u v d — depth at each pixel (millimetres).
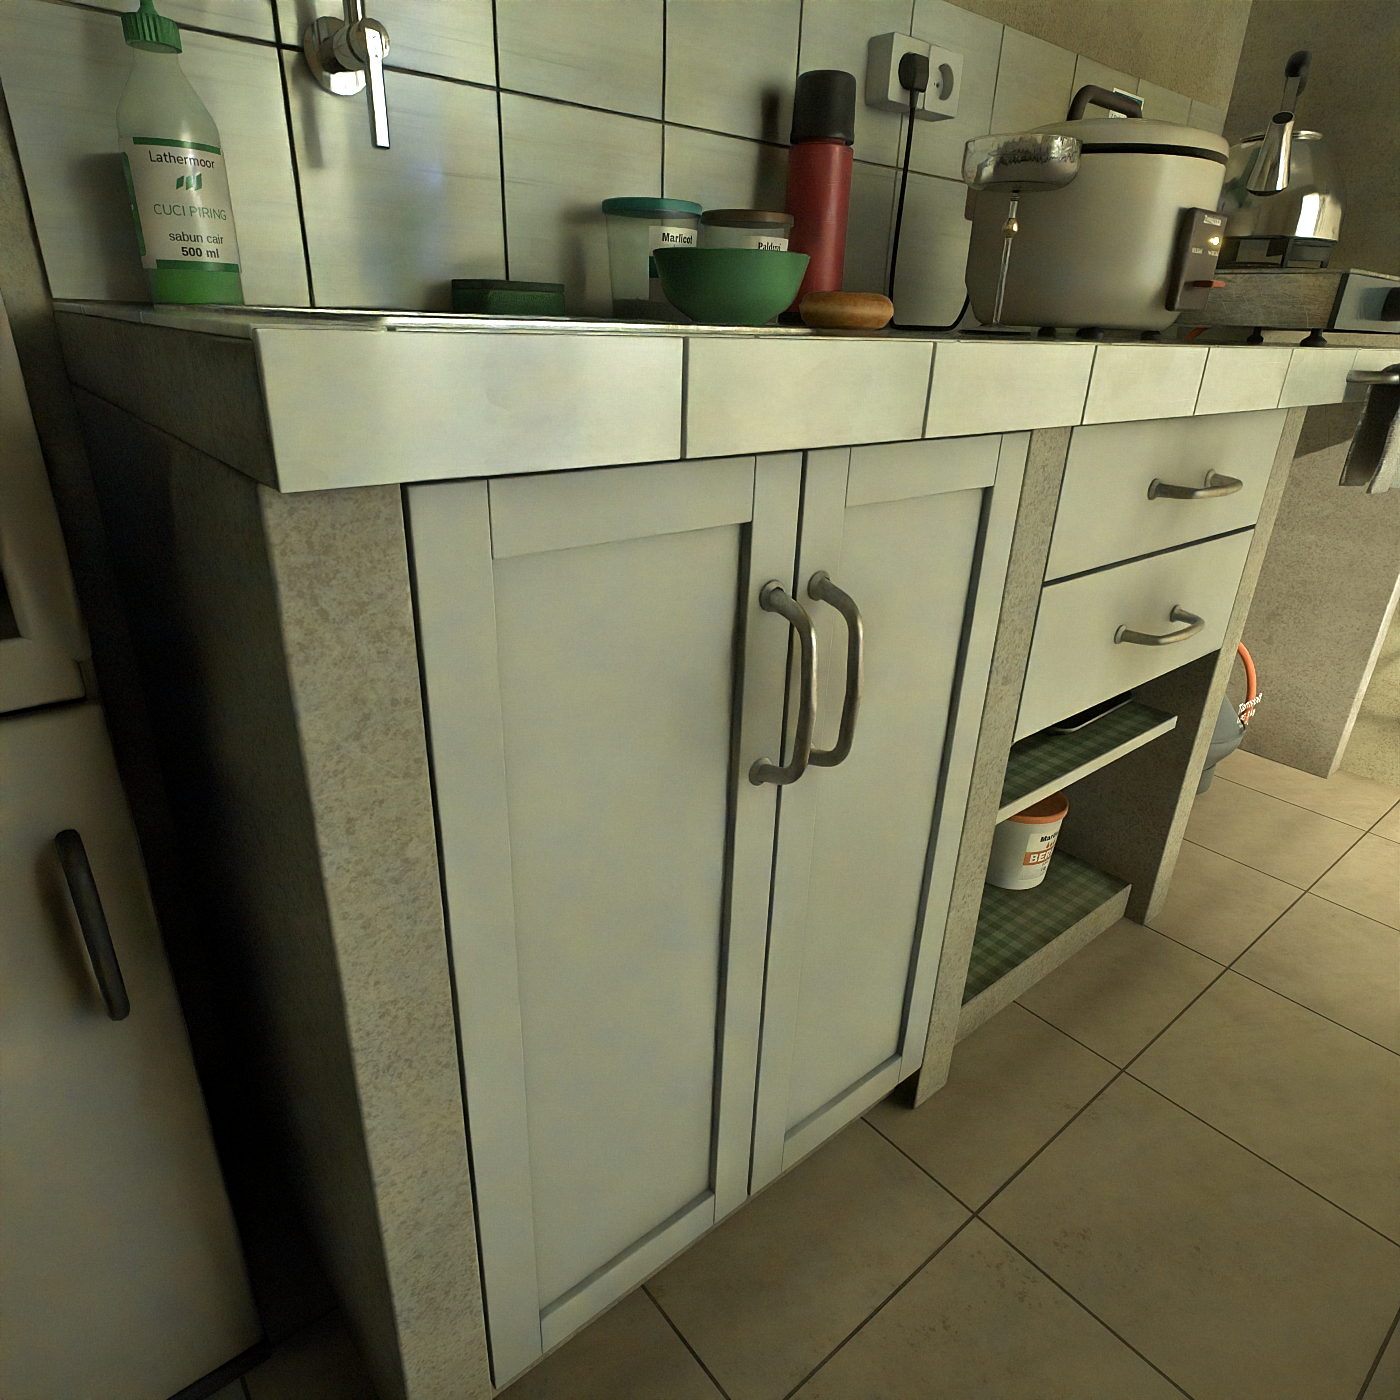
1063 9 1338
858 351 519
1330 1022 1153
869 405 539
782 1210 883
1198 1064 1078
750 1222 870
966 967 964
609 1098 653
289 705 406
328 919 449
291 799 448
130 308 544
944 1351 767
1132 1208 898
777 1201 891
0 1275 574
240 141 744
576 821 543
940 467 647
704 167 1029
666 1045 677
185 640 583
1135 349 717
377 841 451
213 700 555
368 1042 488
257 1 721
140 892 551
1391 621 1711
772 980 727
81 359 648
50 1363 616
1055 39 1349
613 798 557
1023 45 1296
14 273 688
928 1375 749
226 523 418
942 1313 796
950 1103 1011
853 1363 755
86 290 712
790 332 595
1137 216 930
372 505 394
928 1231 868
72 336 655
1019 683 830
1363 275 1060
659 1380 738
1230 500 1008
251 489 370
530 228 923
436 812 471
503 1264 625
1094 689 941
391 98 804
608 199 902
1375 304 1111
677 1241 766
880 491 613
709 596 553
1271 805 1681
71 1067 559
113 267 718
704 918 655
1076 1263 843
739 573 563
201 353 381
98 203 699
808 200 1040
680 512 507
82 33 662
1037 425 663
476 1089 552
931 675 744
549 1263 672
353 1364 741
